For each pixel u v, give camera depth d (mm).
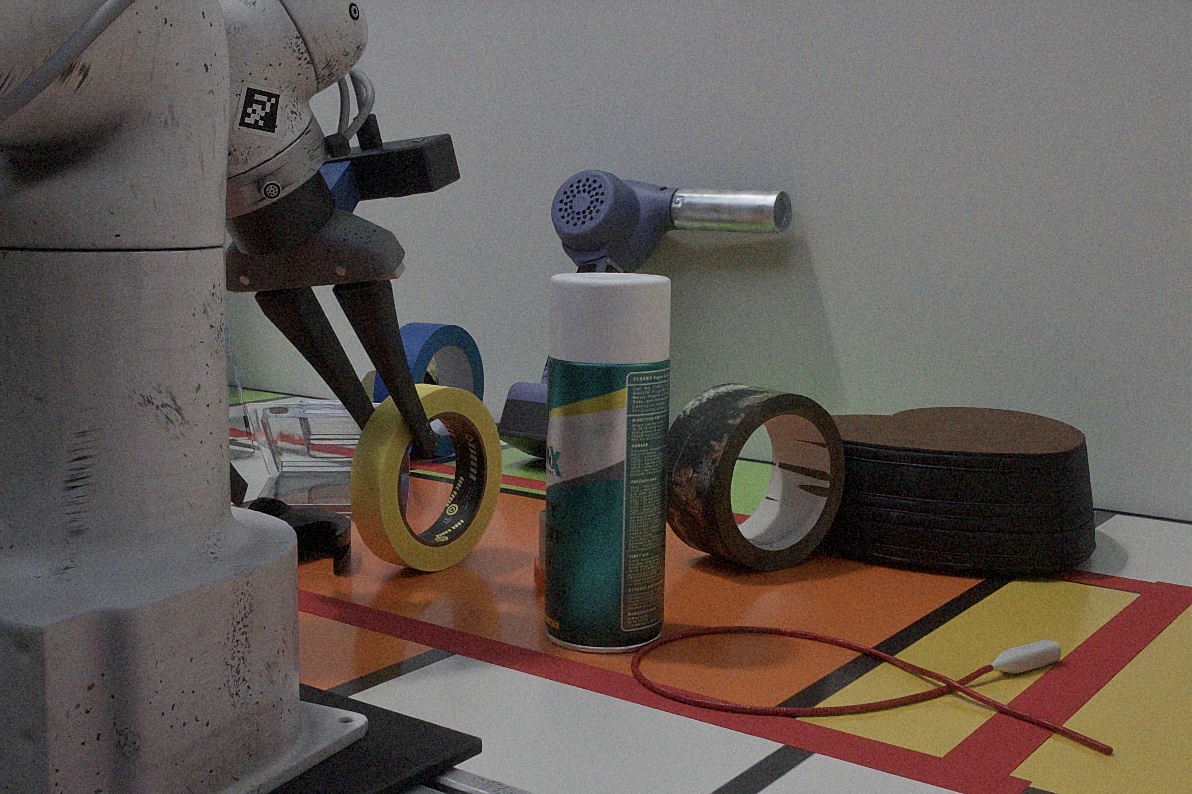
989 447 874
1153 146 1005
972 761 584
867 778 566
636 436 696
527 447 1182
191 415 447
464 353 1225
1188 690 674
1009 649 694
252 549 466
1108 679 686
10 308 424
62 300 422
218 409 461
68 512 431
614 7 1251
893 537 876
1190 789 561
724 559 895
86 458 430
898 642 737
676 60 1221
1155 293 1016
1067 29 1030
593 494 697
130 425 433
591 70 1273
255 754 455
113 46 407
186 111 435
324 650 708
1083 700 657
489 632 741
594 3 1263
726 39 1191
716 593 820
